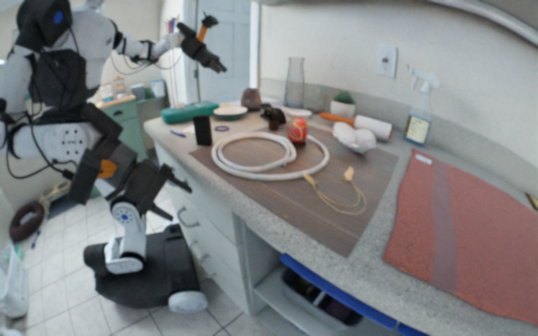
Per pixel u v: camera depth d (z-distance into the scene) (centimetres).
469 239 15.5
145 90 182.5
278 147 39.4
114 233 114.3
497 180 29.2
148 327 63.1
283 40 75.2
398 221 20.4
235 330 71.3
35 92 23.6
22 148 15.4
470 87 32.9
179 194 59.4
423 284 12.7
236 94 196.3
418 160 36.1
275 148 38.9
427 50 39.0
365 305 20.6
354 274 15.5
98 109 25.6
